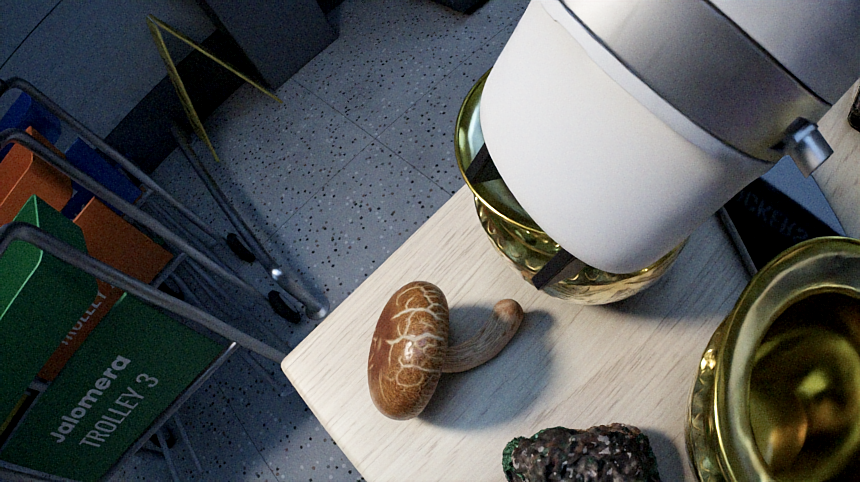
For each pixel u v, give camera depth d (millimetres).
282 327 1480
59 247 546
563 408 238
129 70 1773
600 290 199
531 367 254
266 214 1718
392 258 313
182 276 1729
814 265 134
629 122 97
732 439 121
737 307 137
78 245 698
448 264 298
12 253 687
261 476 1275
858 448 145
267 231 1679
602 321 251
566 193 117
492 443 242
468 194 316
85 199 1136
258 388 1410
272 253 1626
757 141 80
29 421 674
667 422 216
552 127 114
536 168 122
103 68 1688
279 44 1918
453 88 1701
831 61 61
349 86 1889
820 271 134
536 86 115
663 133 92
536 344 258
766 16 61
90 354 707
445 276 295
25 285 559
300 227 1636
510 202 187
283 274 1320
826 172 235
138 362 788
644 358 235
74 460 794
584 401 236
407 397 219
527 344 260
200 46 1737
